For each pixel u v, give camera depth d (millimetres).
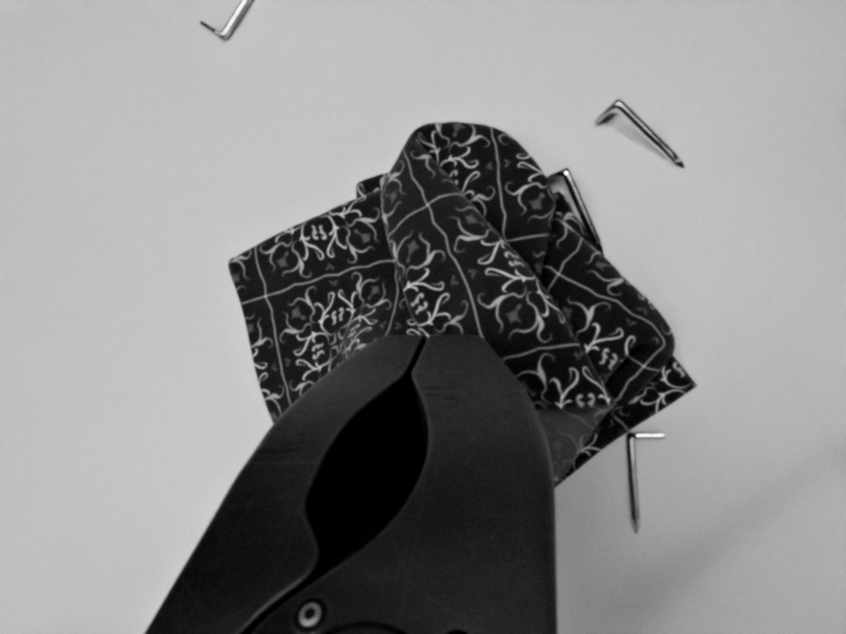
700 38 217
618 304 187
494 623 75
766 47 212
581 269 197
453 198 192
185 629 80
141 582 249
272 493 99
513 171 203
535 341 173
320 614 79
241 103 256
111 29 274
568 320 189
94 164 270
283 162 250
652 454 209
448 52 237
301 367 236
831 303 201
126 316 261
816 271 203
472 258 183
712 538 203
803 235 204
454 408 115
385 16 245
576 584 212
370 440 125
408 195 198
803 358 201
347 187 242
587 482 213
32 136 279
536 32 230
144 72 268
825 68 207
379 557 86
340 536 114
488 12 235
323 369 231
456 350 142
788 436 201
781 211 206
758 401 203
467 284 181
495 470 98
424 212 194
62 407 264
